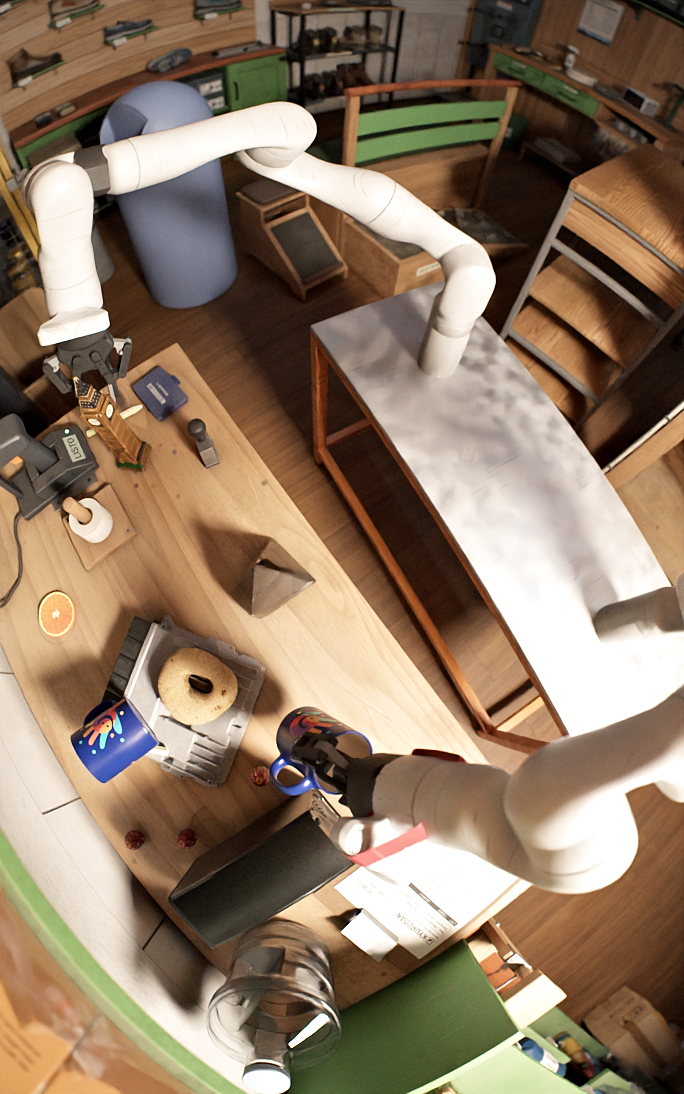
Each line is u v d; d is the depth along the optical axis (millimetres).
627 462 1364
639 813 1391
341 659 686
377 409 958
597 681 822
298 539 734
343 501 1677
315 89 2107
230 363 1824
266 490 754
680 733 201
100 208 2049
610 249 1084
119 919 462
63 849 480
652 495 1549
